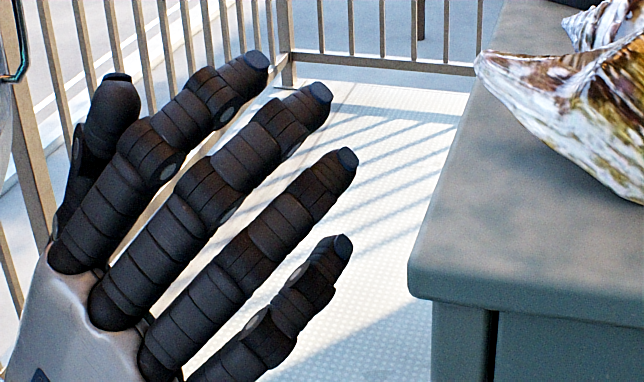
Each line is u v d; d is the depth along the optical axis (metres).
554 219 0.221
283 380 1.518
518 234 0.215
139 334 0.338
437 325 0.225
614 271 0.199
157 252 0.325
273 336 0.338
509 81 0.242
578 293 0.197
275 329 0.340
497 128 0.269
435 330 0.226
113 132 0.337
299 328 0.345
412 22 2.492
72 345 0.342
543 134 0.236
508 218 0.222
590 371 0.216
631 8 0.240
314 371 1.539
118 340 0.333
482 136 0.264
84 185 0.355
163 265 0.326
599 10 0.252
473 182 0.239
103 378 0.341
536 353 0.218
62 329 0.342
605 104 0.220
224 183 0.324
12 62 1.299
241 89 0.348
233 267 0.326
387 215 2.012
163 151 0.327
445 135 2.378
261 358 0.341
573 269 0.201
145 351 0.337
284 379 1.520
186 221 0.322
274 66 2.539
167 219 0.323
